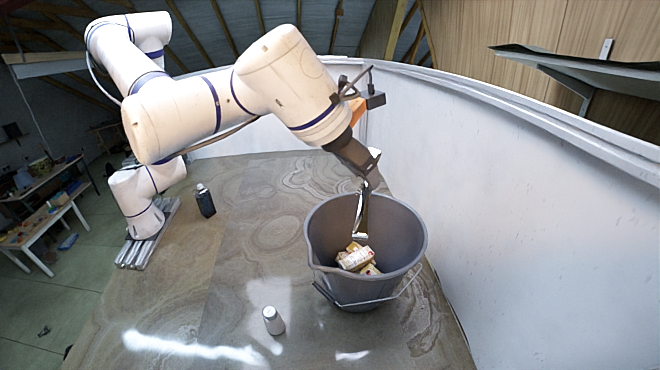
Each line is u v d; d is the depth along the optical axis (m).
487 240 0.469
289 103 0.277
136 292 0.617
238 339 0.541
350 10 2.792
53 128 2.702
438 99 0.647
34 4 0.936
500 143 0.414
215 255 0.812
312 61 0.258
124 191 0.683
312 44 3.710
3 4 0.537
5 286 1.068
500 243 0.422
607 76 0.257
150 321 0.537
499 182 0.427
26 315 0.929
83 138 3.567
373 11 2.743
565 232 0.250
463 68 1.296
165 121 0.228
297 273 0.758
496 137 0.425
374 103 0.367
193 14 2.375
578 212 0.226
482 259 0.485
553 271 0.267
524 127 0.332
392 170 1.131
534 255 0.318
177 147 0.268
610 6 0.335
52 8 1.107
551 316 0.252
